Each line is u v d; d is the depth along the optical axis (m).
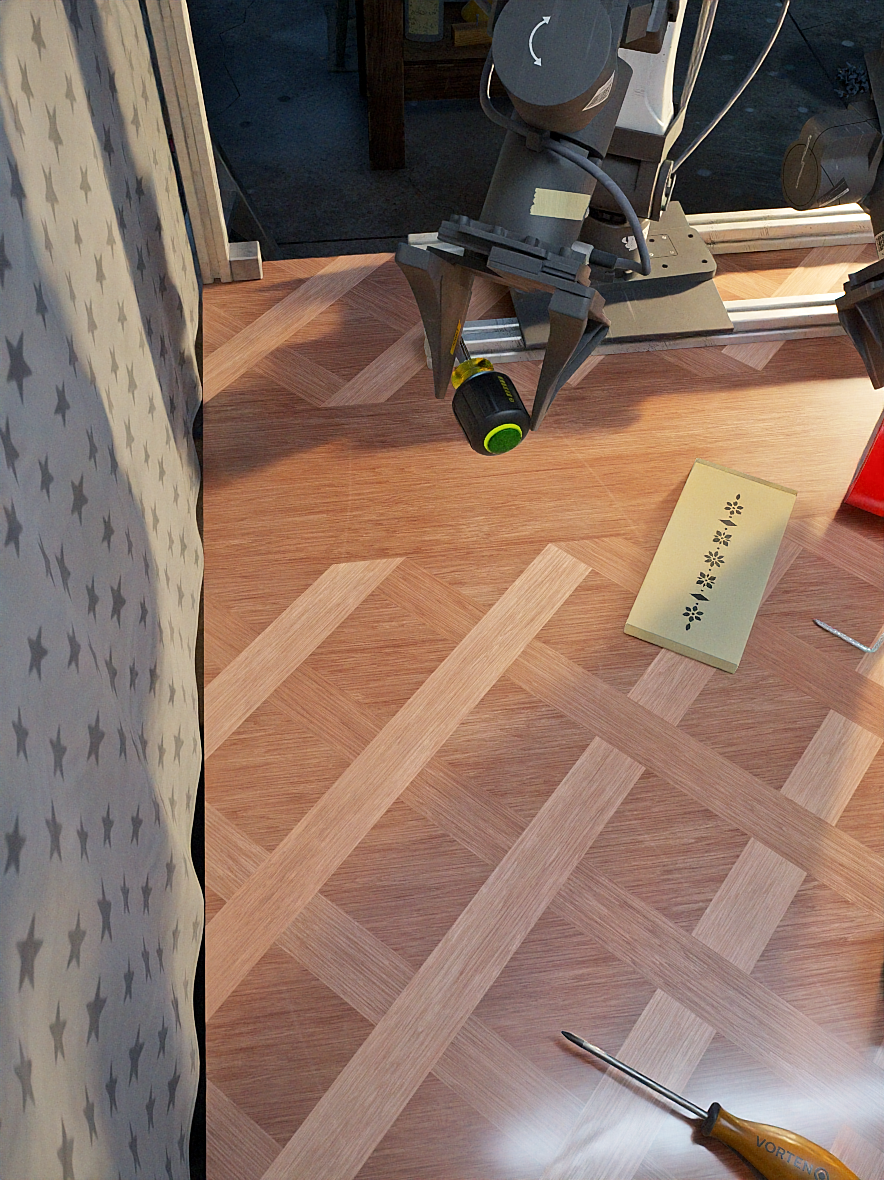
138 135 0.744
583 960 0.669
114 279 0.603
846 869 0.707
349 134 2.790
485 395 0.644
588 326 0.624
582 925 0.682
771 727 0.769
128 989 0.478
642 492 0.898
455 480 0.902
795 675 0.795
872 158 0.842
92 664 0.462
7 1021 0.333
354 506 0.884
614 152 0.867
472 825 0.721
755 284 1.061
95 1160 0.400
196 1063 0.621
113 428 0.569
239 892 0.691
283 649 0.800
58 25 0.516
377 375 0.975
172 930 0.600
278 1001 0.652
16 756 0.355
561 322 0.570
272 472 0.904
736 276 1.068
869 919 0.688
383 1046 0.638
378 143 2.634
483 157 2.738
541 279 0.554
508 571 0.847
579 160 0.552
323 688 0.781
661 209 0.920
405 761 0.748
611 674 0.792
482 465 0.913
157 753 0.623
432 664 0.795
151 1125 0.518
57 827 0.394
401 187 2.656
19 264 0.410
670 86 0.856
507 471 0.909
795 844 0.717
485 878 0.699
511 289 0.990
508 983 0.660
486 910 0.687
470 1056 0.635
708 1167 0.603
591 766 0.748
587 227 0.961
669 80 0.844
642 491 0.898
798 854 0.713
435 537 0.866
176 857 0.606
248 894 0.690
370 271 1.063
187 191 0.961
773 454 0.926
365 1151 0.605
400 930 0.678
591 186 0.584
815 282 1.064
